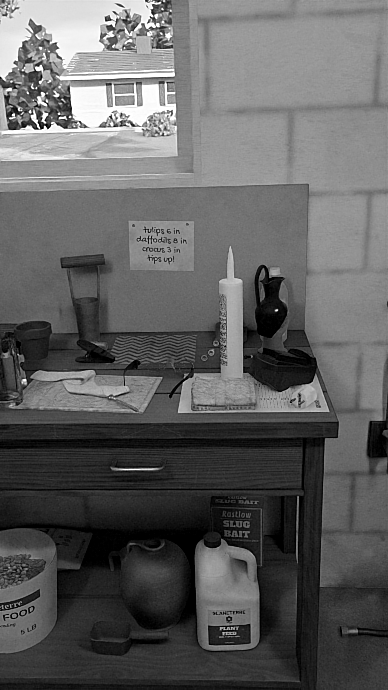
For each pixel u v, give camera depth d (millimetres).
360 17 1491
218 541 1492
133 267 1691
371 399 1803
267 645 1546
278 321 1504
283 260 1666
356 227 1648
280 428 1208
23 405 1304
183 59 1630
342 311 1723
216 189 1615
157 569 1534
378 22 1493
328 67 1529
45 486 1313
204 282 1696
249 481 1286
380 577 1998
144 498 1948
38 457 1292
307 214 1624
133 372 1471
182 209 1635
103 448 1278
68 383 1398
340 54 1518
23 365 1415
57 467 1297
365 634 1814
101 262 1640
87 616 1656
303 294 1693
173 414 1250
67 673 1488
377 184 1611
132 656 1527
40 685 1493
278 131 1581
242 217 1635
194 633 1589
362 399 1805
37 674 1488
